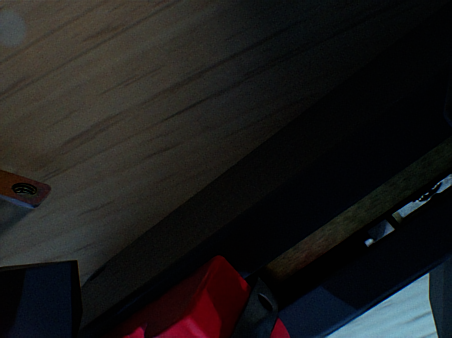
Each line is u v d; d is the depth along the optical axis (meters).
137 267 0.191
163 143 0.209
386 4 0.186
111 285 0.196
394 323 0.213
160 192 0.214
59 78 0.209
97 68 0.206
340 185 0.157
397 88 0.156
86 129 0.212
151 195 0.215
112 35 0.202
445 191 0.172
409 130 0.151
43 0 0.203
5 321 0.146
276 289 0.206
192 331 0.152
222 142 0.206
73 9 0.202
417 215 0.158
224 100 0.202
